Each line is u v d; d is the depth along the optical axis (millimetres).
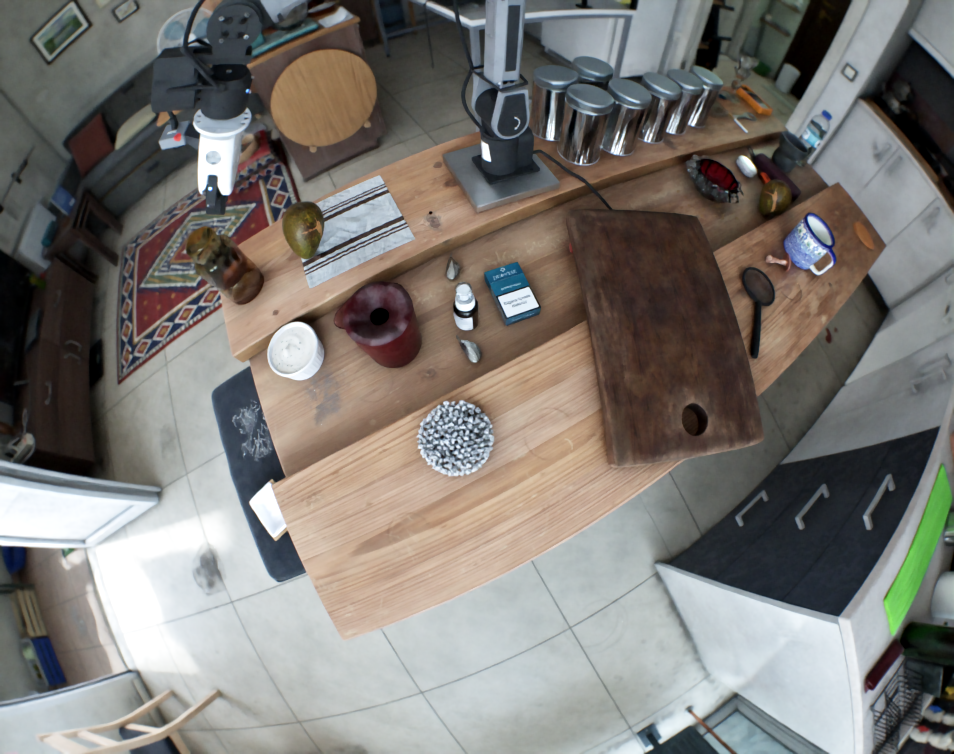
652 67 1857
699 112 618
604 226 533
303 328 543
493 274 564
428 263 605
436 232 582
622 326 479
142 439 1391
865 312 1338
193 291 1621
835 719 242
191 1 1315
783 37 1701
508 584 1144
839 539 474
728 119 680
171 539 1234
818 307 499
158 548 1220
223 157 333
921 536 271
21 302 1062
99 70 1258
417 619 1120
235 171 388
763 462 1183
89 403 1364
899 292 1119
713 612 765
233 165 359
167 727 622
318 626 1118
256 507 799
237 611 1135
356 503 460
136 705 821
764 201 580
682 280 497
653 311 483
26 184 1165
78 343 1391
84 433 1253
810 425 1200
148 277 1707
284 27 1006
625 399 449
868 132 861
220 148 320
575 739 903
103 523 1133
